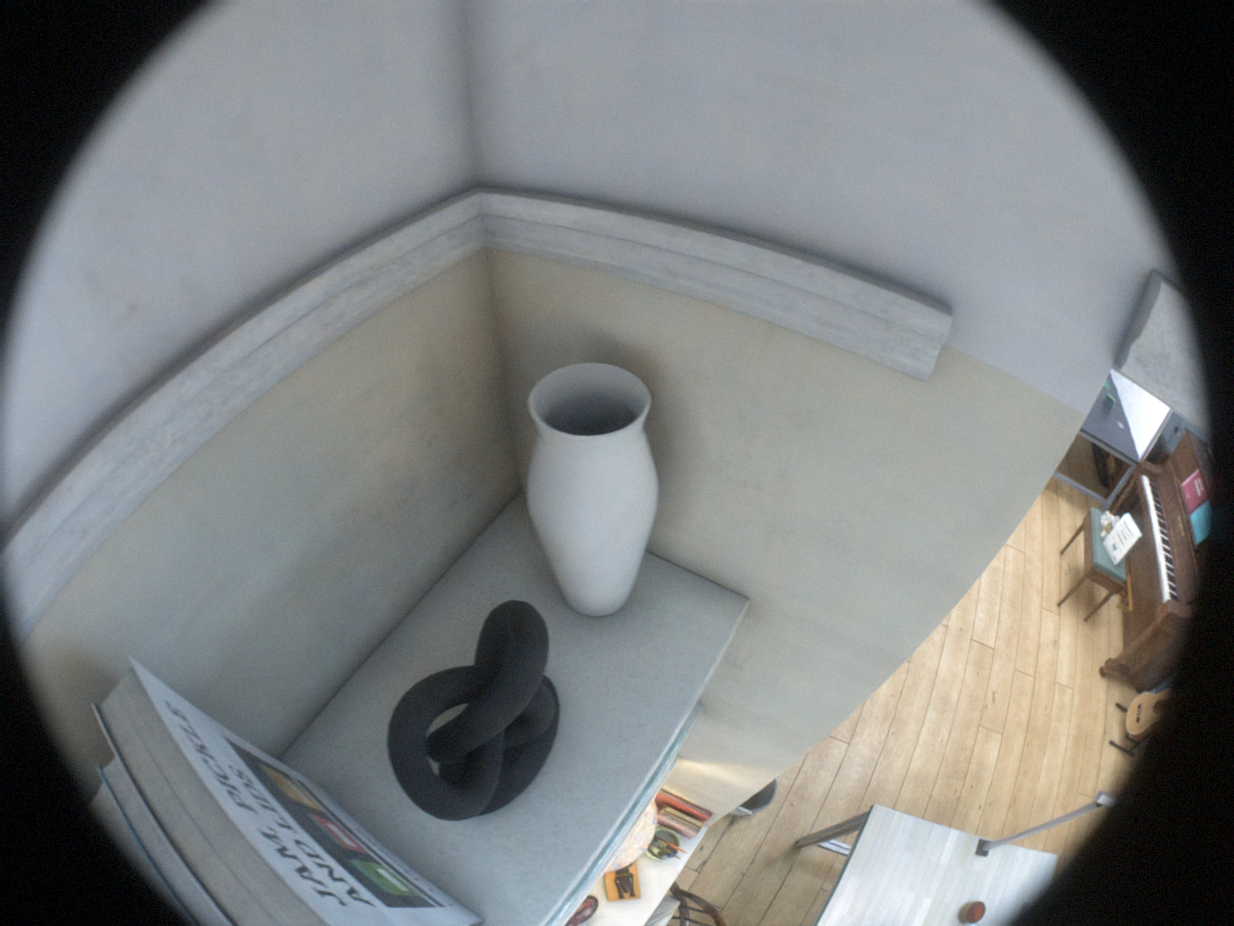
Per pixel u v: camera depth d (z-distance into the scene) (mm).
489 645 431
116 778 179
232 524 323
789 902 1751
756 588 548
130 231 184
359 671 504
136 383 224
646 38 260
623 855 1045
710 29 237
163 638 283
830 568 469
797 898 1760
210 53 167
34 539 161
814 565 479
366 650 511
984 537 349
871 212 266
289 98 230
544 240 397
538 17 278
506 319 497
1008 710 2244
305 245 297
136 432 214
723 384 412
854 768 2189
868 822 1326
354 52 247
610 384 432
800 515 451
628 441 388
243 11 165
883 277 288
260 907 141
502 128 358
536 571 593
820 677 587
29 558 160
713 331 387
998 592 2798
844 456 388
